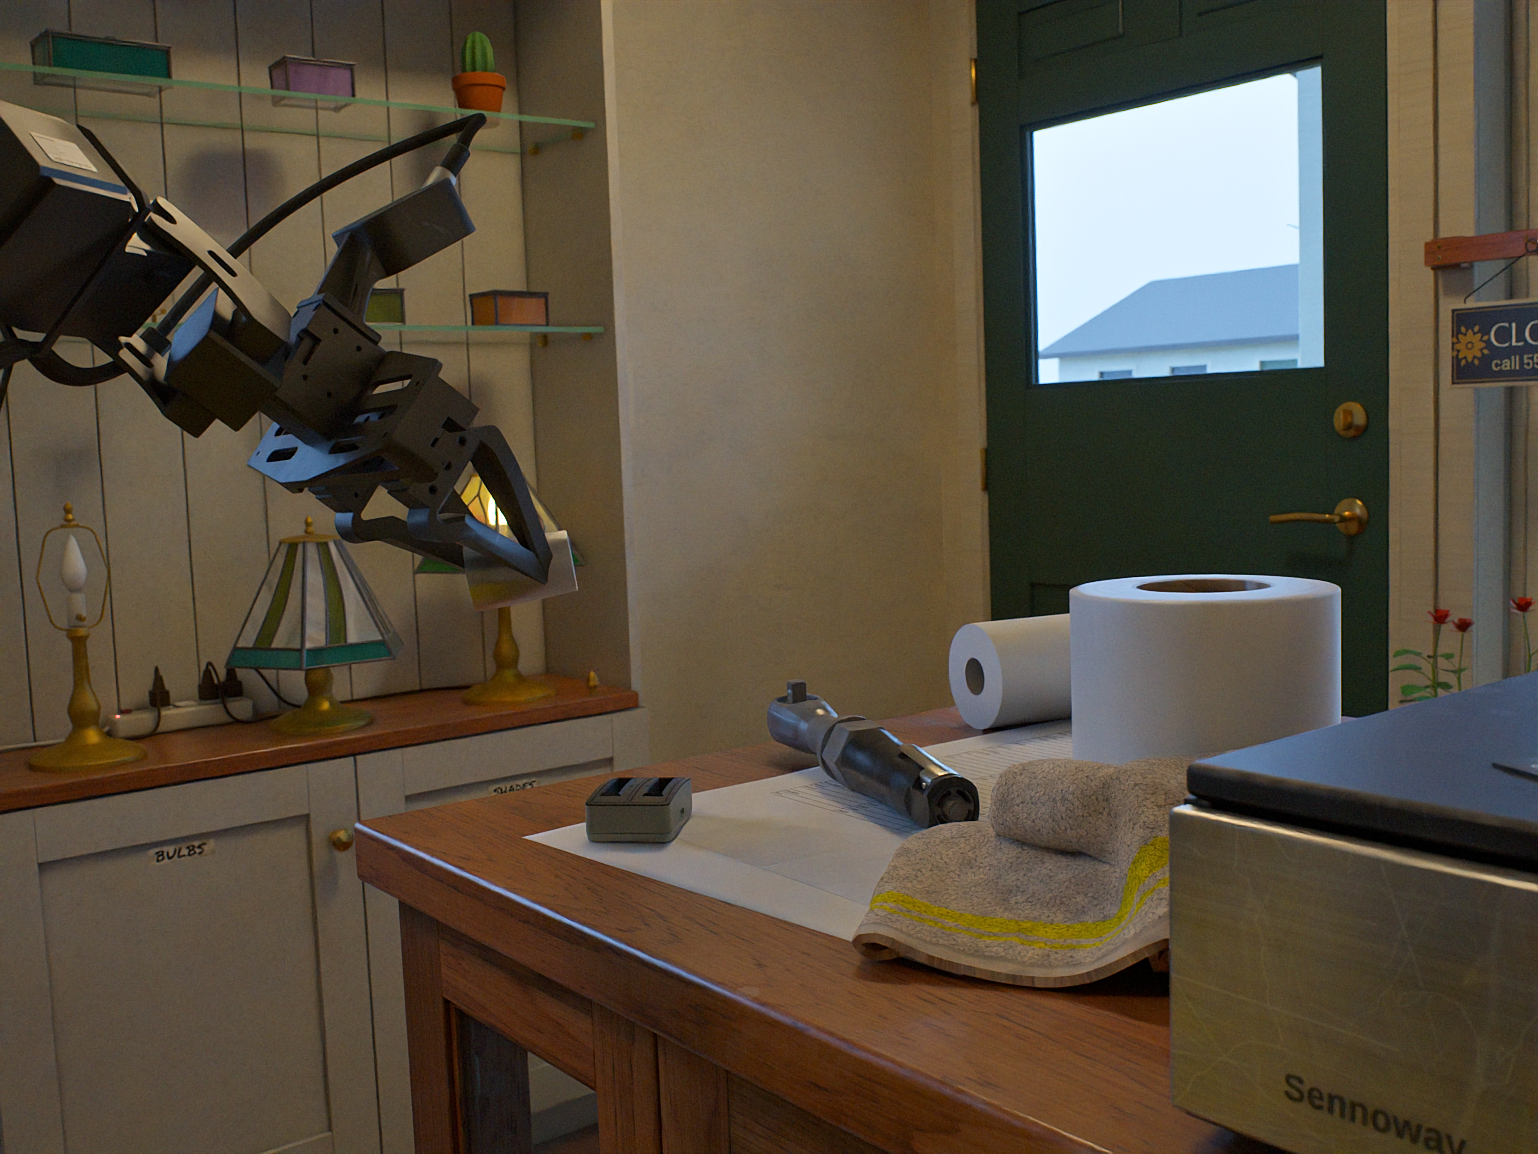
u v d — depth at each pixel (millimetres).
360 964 2179
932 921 605
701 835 787
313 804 2124
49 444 2156
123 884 1978
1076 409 2967
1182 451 2779
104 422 2201
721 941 623
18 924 1894
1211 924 413
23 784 1904
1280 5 2552
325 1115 2165
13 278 509
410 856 787
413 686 2521
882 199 3132
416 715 2295
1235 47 2616
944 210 3200
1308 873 388
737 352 2926
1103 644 860
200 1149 2057
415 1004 843
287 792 2100
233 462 2319
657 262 2803
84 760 1983
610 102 2380
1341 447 2526
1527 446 2392
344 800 2151
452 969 801
